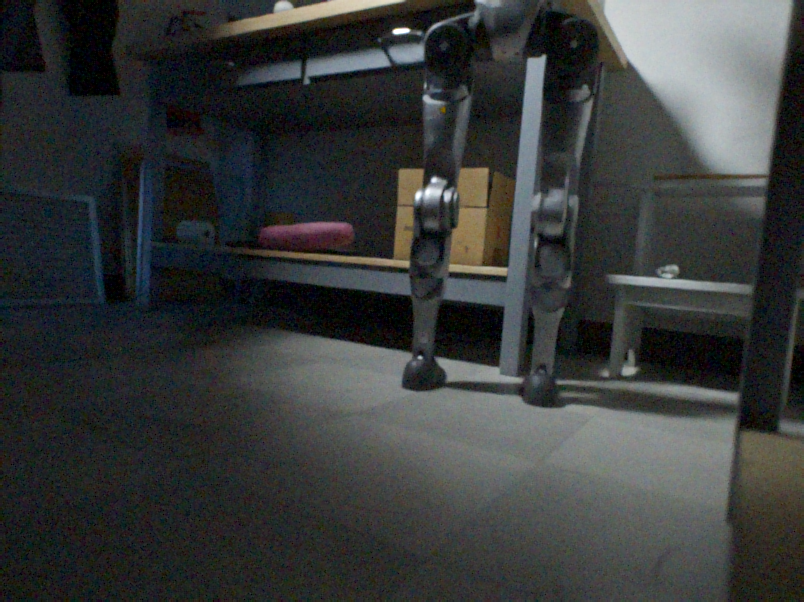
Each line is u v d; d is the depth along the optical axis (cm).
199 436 73.6
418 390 108.2
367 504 57.2
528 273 128.7
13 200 188.6
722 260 158.7
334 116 195.6
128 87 222.2
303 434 77.5
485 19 102.9
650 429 94.2
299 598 41.0
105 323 163.6
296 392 100.3
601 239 175.1
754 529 35.4
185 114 226.4
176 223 237.0
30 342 127.6
